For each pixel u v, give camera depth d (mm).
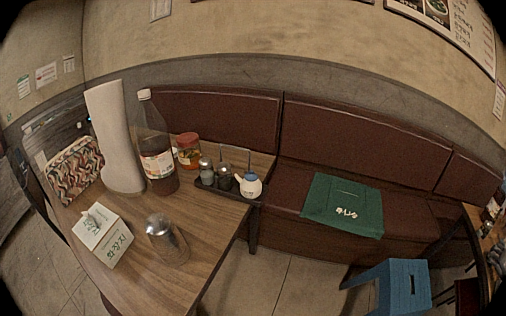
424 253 656
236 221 432
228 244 377
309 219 788
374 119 753
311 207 823
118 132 359
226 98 992
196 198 491
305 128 921
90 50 1288
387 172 847
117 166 399
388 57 616
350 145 869
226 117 1059
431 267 682
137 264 294
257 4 710
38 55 622
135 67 1195
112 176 421
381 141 783
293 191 920
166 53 1047
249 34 828
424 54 490
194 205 468
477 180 490
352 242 814
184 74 1095
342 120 821
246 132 1065
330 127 865
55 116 1096
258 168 624
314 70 822
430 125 661
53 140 1055
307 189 934
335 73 787
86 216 260
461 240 450
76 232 235
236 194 508
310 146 964
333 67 774
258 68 922
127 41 1079
